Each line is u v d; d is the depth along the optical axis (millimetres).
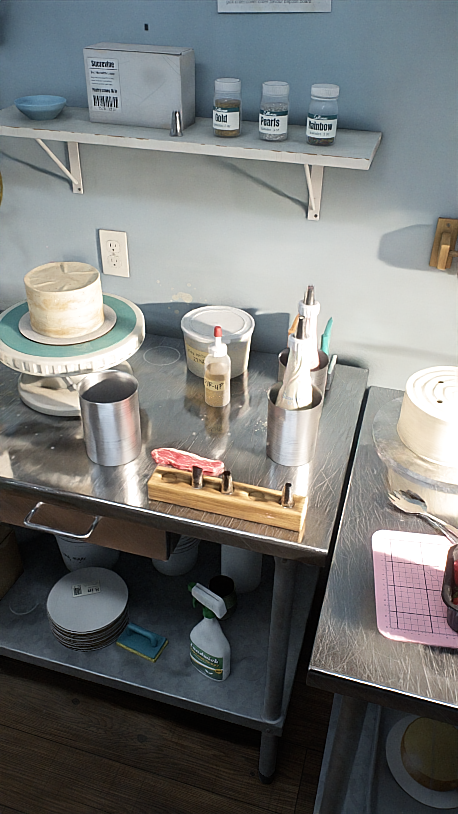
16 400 1461
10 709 1853
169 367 1580
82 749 1765
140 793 1677
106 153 1505
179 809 1647
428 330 1518
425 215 1380
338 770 1135
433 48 1214
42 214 1640
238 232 1519
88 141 1283
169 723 1826
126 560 1907
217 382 1409
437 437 1255
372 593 1045
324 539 1137
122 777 1708
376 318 1538
